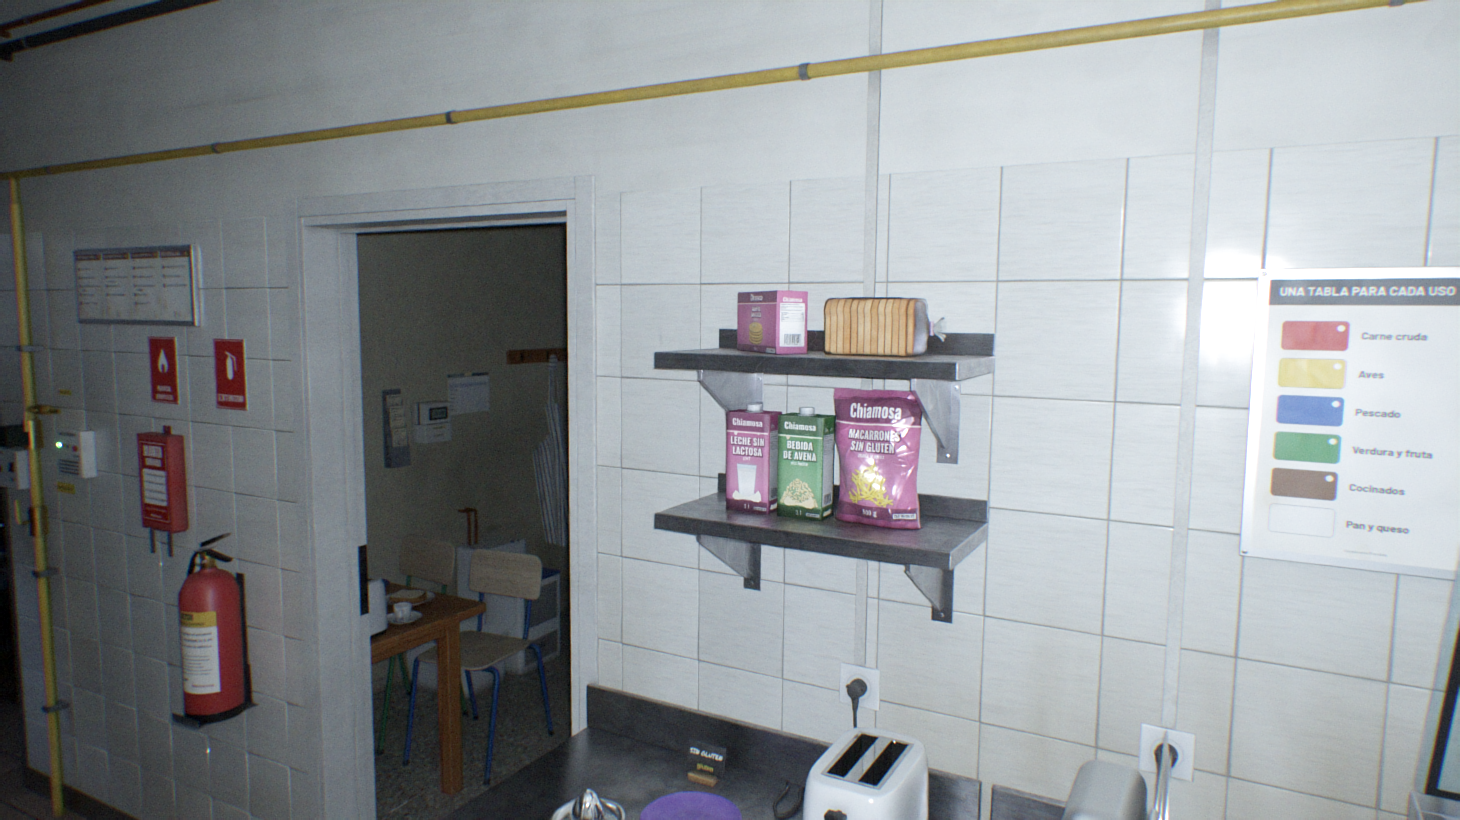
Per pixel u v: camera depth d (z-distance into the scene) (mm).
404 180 2298
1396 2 1271
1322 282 1372
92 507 3149
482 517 5023
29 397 3189
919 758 1584
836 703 1842
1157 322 1499
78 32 2827
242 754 2849
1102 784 1340
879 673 1787
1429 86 1305
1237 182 1427
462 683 4371
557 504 5368
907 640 1757
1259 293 1413
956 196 1638
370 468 4347
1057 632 1620
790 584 1872
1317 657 1431
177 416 2858
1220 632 1494
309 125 2450
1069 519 1593
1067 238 1554
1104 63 1506
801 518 1666
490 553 4033
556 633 4916
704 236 1894
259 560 2720
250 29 2532
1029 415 1610
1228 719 1500
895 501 1578
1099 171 1521
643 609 2053
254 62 2536
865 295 1729
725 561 1794
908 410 1571
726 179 1861
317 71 2417
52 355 3188
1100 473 1562
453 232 4717
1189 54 1446
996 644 1674
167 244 2803
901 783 1499
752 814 1749
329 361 2575
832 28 1725
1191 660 1519
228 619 2658
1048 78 1549
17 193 3125
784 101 1784
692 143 1891
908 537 1534
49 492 3282
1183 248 1471
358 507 2690
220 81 2615
